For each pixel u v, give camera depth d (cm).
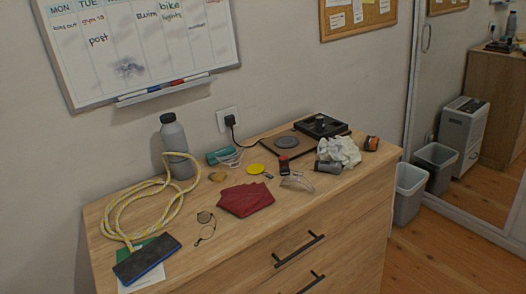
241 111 113.3
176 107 98.6
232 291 75.5
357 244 104.4
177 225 77.7
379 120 166.2
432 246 160.7
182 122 101.5
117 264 66.2
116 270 64.6
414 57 159.0
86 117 84.1
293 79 122.2
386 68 154.2
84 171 88.6
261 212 78.5
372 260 116.5
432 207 184.9
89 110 83.9
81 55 77.1
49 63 74.2
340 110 144.9
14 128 74.1
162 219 79.4
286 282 87.7
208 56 97.5
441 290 136.6
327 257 95.9
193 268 64.8
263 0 102.9
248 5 100.5
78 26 74.3
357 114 153.3
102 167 91.4
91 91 81.5
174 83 91.1
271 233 76.3
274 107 121.5
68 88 77.9
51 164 82.5
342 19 124.4
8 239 81.1
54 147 81.6
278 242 79.1
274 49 112.2
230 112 109.7
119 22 79.6
